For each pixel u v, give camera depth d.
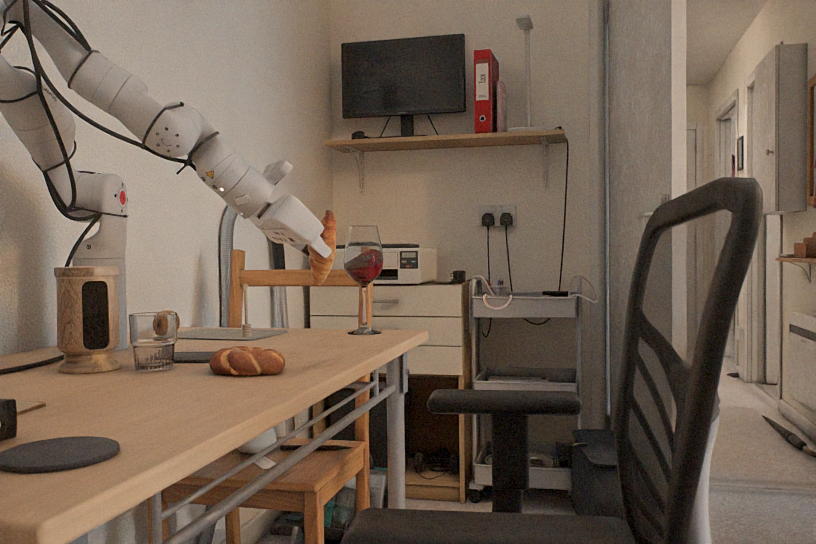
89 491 0.554
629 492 1.046
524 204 2.943
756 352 4.960
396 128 3.051
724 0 4.368
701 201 0.931
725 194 0.786
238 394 0.927
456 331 2.645
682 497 0.688
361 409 1.349
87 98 1.087
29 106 1.138
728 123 6.102
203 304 2.068
